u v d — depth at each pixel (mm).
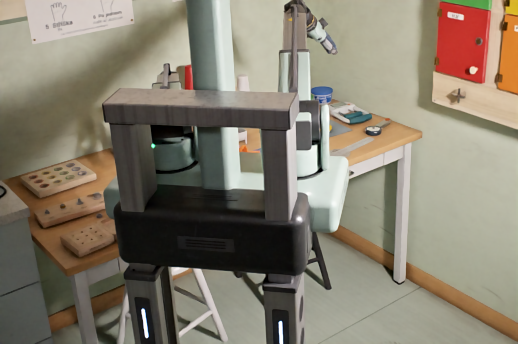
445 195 3017
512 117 2527
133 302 1815
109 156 2914
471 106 2658
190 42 1630
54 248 2282
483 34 2505
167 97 1624
